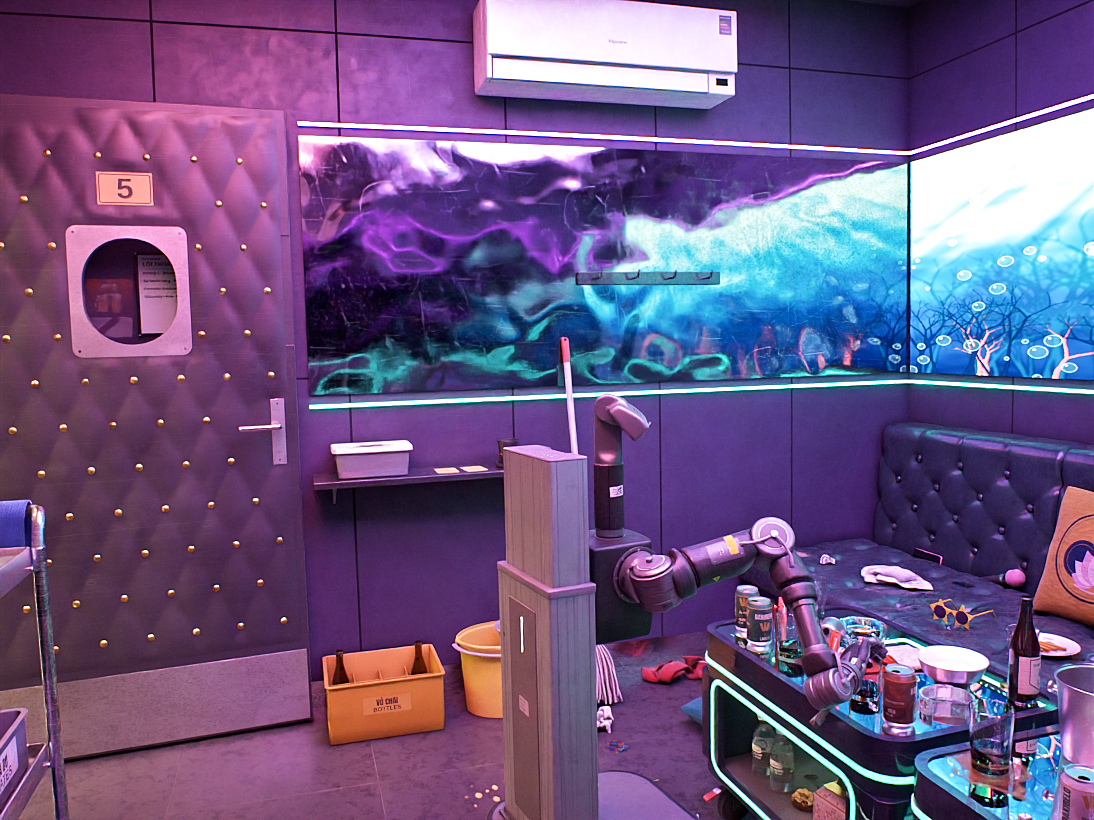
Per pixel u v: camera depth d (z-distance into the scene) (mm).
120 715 2677
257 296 2747
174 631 2717
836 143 3467
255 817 2316
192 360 2690
